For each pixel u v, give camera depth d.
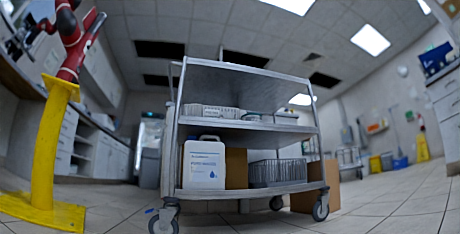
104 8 1.881
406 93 2.542
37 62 0.925
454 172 0.387
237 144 1.098
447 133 0.478
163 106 4.655
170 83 0.989
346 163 4.293
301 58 3.409
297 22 2.497
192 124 0.711
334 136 4.956
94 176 1.735
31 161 0.652
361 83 3.980
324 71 3.797
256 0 2.150
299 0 2.079
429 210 0.274
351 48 2.905
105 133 2.150
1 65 0.296
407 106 2.518
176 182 1.032
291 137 0.956
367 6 1.846
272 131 0.824
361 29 2.373
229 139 0.964
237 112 0.881
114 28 2.345
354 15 2.108
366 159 3.322
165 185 1.113
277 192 0.701
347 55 3.135
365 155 3.366
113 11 1.998
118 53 2.992
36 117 0.781
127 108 4.302
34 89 0.658
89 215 0.560
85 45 0.673
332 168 0.950
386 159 2.744
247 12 2.371
